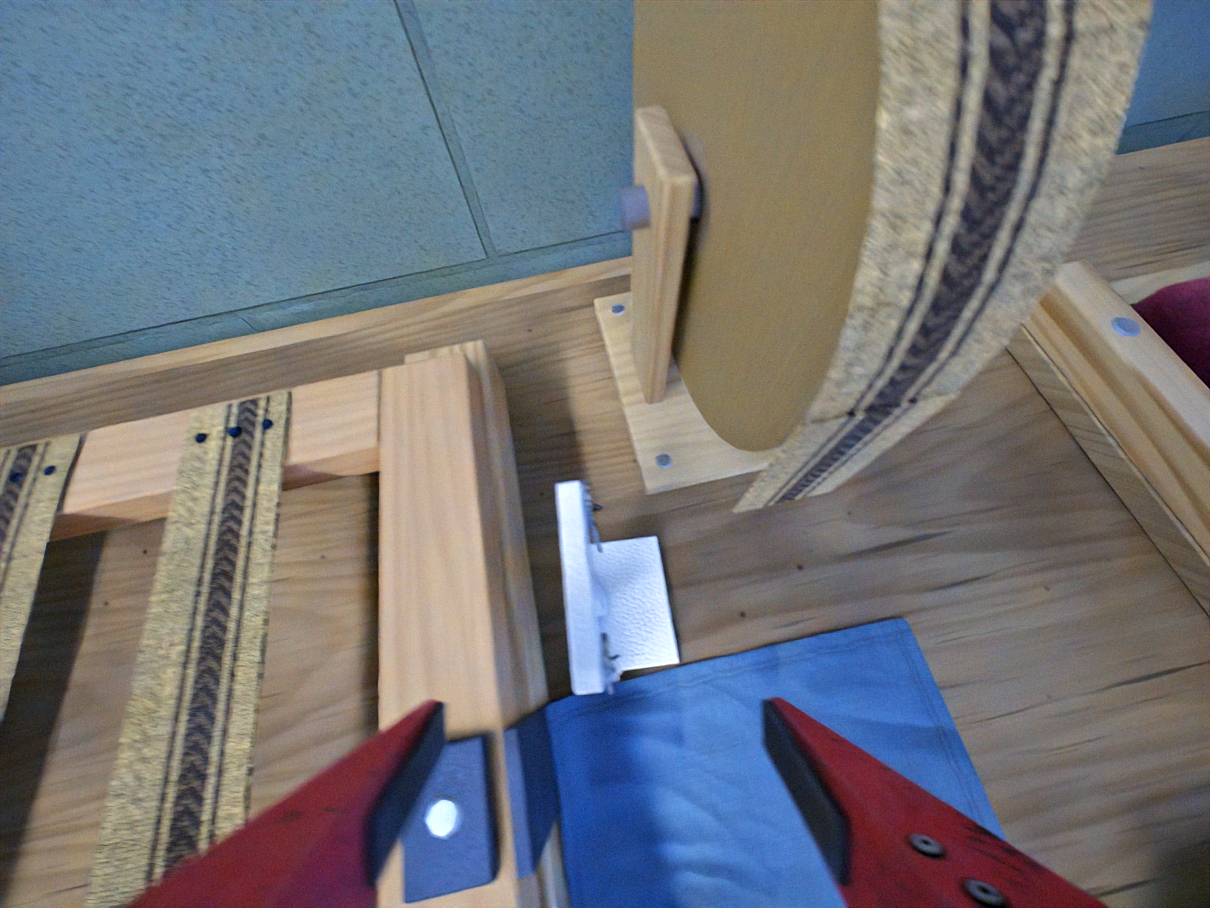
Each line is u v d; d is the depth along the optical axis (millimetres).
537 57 242
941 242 93
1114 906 184
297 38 215
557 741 199
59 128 227
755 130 123
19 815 223
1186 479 220
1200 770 200
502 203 312
